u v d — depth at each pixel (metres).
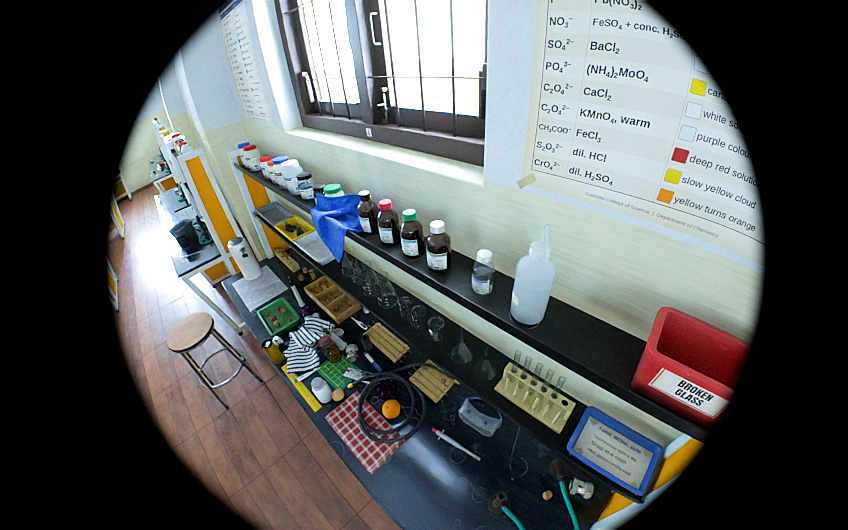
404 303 1.119
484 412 1.091
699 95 0.329
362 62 0.885
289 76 1.235
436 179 0.780
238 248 1.625
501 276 0.728
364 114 1.010
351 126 1.099
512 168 0.606
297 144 1.287
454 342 0.963
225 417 1.843
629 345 0.541
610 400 0.729
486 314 0.603
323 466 1.609
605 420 0.704
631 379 0.484
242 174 1.653
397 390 1.185
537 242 0.530
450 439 1.003
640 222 0.479
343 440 1.019
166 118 5.896
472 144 0.764
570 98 0.459
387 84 0.936
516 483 0.883
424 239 0.882
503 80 0.522
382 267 1.297
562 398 0.717
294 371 1.259
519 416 0.755
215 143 1.661
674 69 0.336
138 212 4.978
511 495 0.854
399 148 0.959
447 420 1.075
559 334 0.577
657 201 0.442
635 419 0.696
